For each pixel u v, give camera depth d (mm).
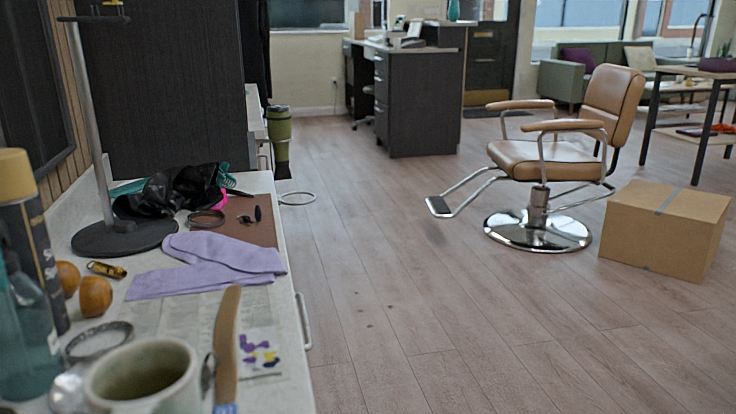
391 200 3425
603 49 6558
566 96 6080
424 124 4350
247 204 1087
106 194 899
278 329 662
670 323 2066
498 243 2784
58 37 1000
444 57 4191
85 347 630
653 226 2413
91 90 1177
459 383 1740
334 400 1667
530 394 1688
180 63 1200
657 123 5699
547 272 2473
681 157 4384
